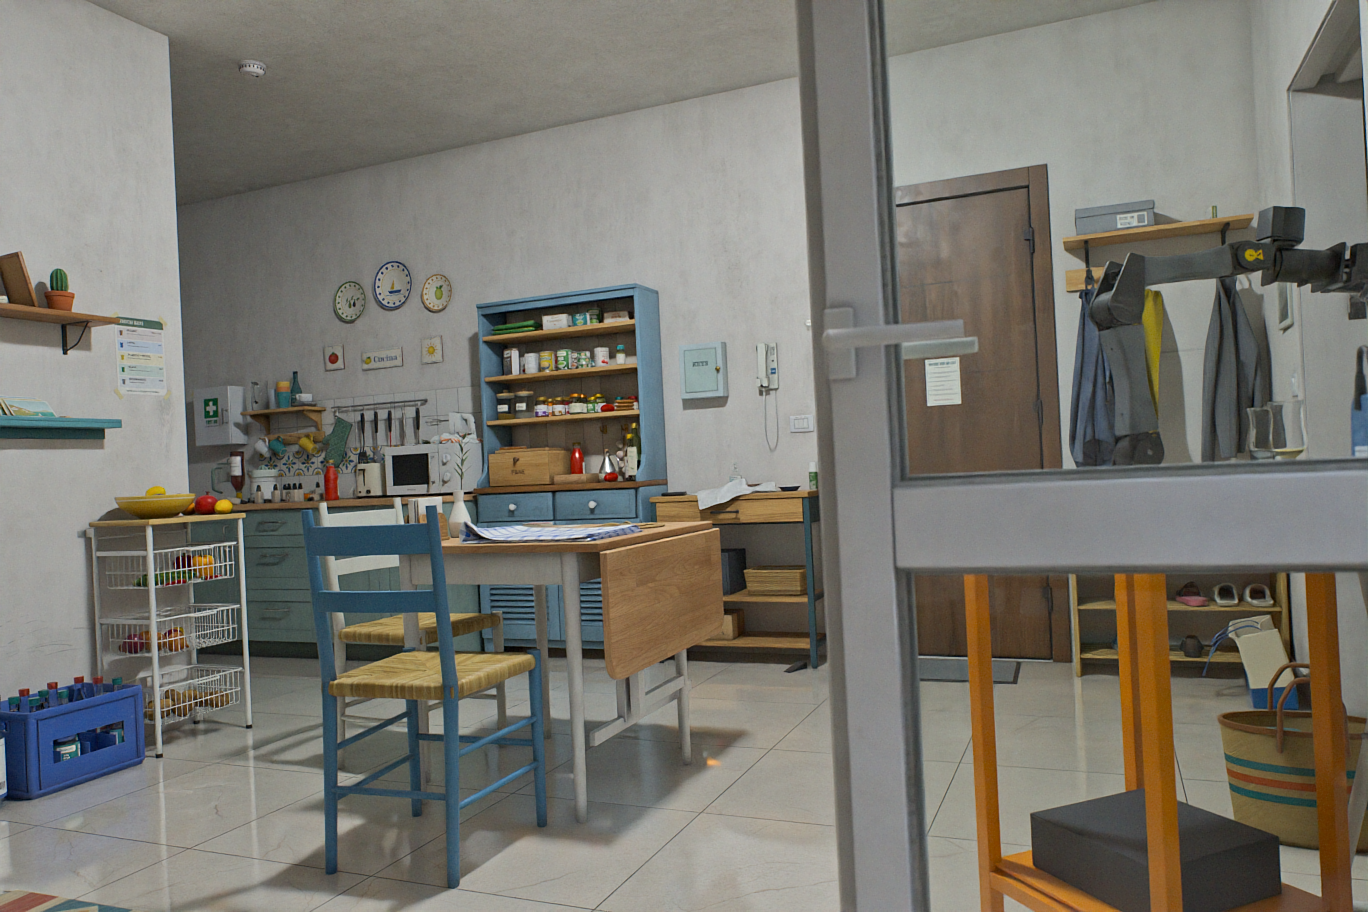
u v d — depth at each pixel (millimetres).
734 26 4143
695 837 2453
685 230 4953
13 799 3037
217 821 2744
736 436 4860
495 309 5098
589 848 2414
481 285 5442
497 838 2511
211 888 2283
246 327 6138
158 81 3933
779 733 3361
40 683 3388
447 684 2239
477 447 5181
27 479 3380
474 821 2644
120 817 2818
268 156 5482
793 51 4423
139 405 3787
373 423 5741
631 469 4791
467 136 5316
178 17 3829
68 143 3573
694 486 4953
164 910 2175
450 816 2225
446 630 2229
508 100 4836
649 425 4827
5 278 3320
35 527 3398
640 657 2648
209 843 2575
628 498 4697
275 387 6050
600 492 4759
